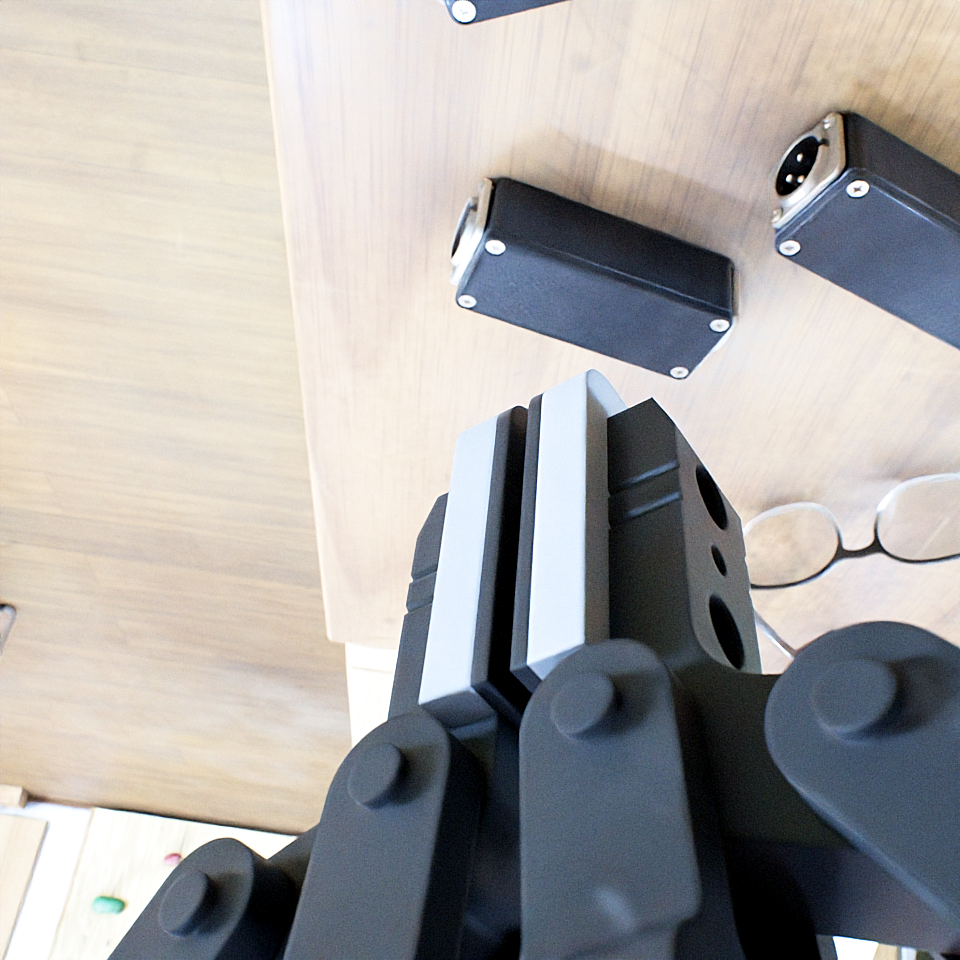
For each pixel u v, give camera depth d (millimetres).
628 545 93
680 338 391
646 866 65
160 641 3233
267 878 87
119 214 1748
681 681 80
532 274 373
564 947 65
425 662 92
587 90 345
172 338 2002
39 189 1723
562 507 95
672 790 68
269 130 1566
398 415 506
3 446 2401
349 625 710
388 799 82
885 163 332
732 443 492
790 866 69
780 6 313
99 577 2910
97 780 4616
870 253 346
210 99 1533
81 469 2443
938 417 459
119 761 4338
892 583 579
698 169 366
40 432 2332
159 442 2307
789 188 354
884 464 491
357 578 652
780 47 324
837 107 339
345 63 348
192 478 2415
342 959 75
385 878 77
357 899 78
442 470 541
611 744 73
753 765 72
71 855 4859
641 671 76
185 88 1522
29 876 4789
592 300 380
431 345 461
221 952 82
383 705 828
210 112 1552
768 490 520
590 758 74
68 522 2666
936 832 57
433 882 75
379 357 472
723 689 77
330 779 4188
